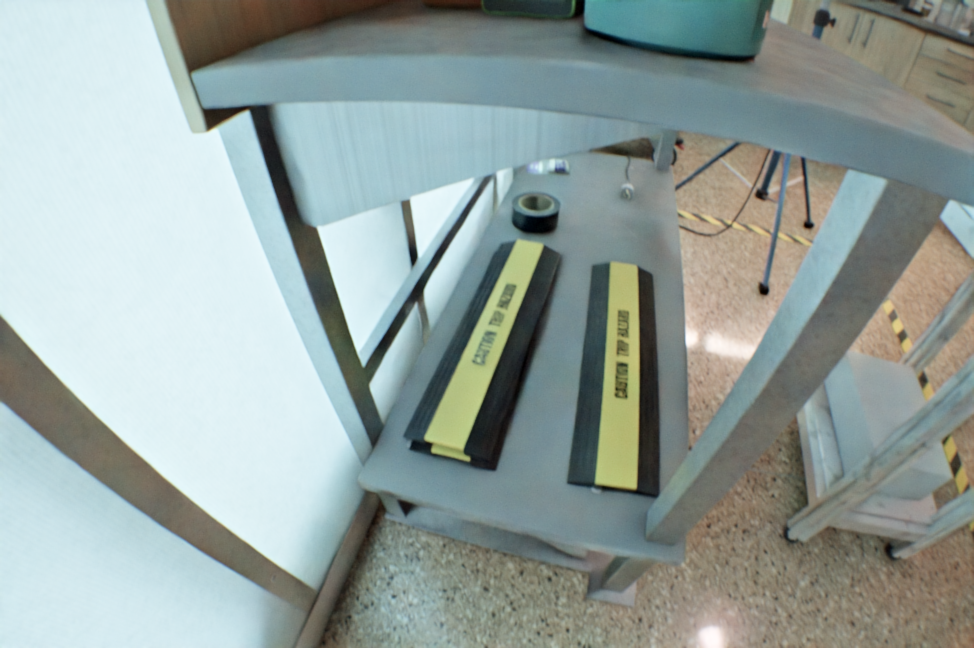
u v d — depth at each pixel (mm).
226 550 440
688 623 700
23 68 170
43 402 228
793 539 773
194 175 324
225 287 392
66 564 251
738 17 169
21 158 186
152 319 315
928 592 672
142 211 284
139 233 286
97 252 254
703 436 403
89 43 203
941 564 706
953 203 468
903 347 1153
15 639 204
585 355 741
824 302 227
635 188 1163
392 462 613
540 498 576
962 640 591
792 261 1451
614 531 541
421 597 749
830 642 643
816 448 783
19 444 214
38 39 172
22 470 217
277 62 193
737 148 2181
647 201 1114
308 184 342
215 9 206
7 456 206
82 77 207
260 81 202
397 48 190
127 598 309
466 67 176
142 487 321
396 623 715
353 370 534
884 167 150
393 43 201
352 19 294
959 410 428
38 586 226
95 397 271
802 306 248
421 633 705
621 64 163
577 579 769
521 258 875
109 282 269
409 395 694
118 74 231
